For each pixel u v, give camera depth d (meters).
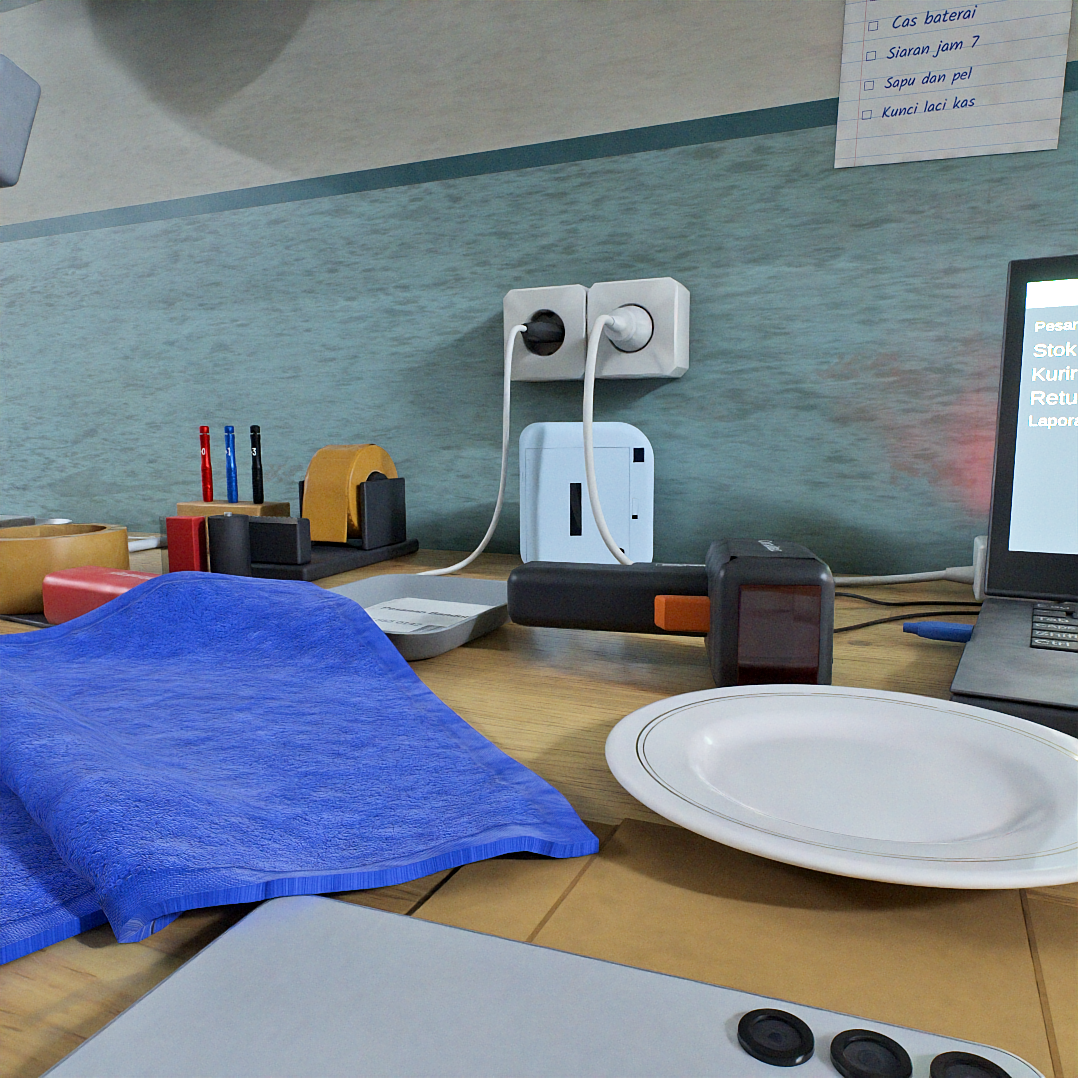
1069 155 0.612
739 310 0.717
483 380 0.822
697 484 0.749
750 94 0.694
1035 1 0.609
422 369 0.847
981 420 0.654
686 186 0.723
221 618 0.458
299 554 0.677
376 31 0.824
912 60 0.644
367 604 0.568
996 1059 0.153
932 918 0.211
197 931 0.211
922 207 0.654
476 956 0.184
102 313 1.014
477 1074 0.150
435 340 0.838
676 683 0.409
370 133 0.840
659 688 0.402
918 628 0.469
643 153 0.734
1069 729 0.321
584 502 0.682
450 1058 0.154
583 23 0.742
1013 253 0.633
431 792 0.280
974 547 0.620
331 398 0.896
